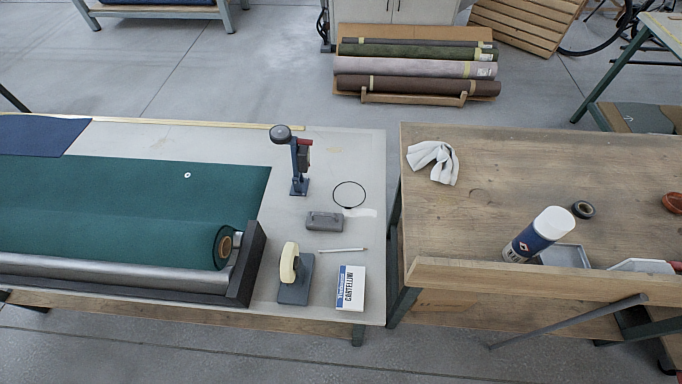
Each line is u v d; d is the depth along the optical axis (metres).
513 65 2.939
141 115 2.584
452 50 2.530
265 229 0.948
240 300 0.743
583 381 1.389
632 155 1.041
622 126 2.064
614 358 1.442
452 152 1.000
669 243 0.842
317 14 3.655
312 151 1.145
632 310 1.528
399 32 2.767
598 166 1.014
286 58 3.078
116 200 1.023
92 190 1.050
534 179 0.986
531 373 1.413
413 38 2.744
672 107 2.177
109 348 1.507
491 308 1.405
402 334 1.526
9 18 3.792
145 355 1.486
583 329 1.343
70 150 1.172
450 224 0.892
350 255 0.892
